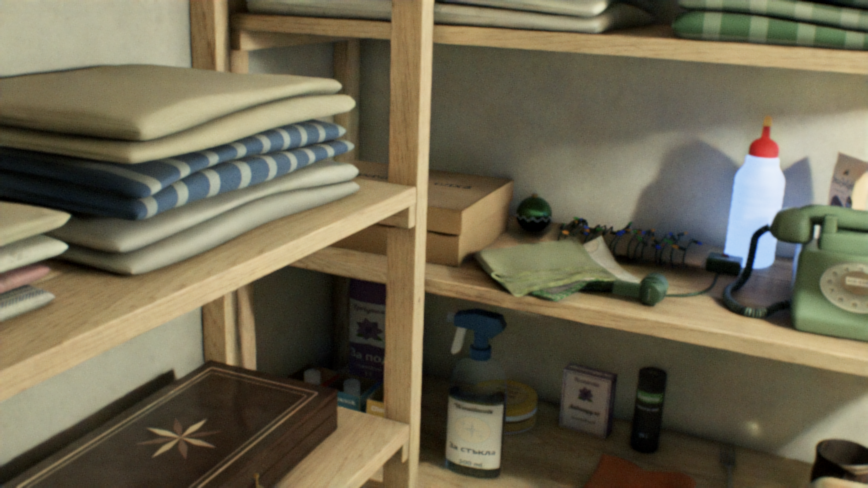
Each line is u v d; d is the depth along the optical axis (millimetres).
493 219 1388
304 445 1130
